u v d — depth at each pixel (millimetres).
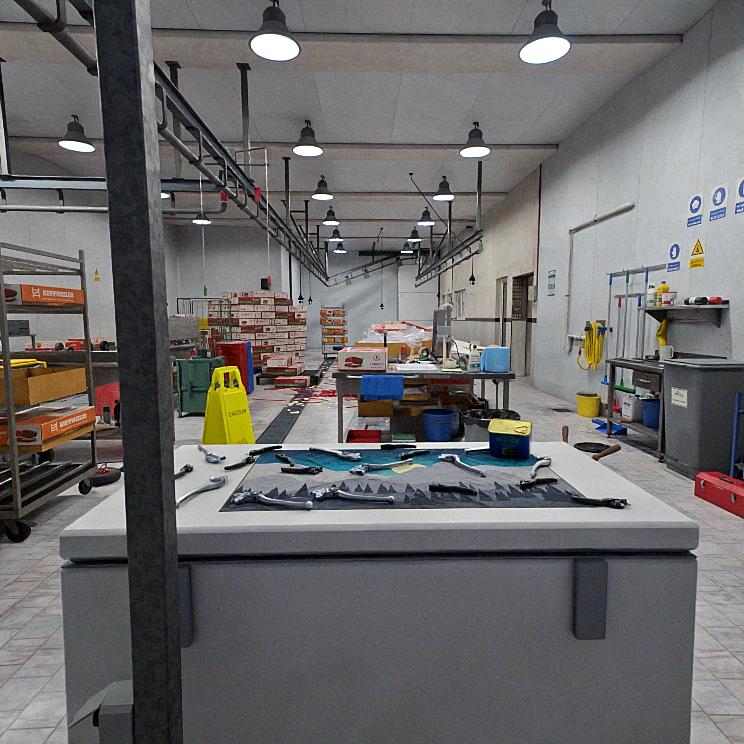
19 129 7390
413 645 1024
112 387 6180
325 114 6721
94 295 10249
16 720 1633
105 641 1003
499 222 11583
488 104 6429
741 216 4160
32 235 8380
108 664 1008
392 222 13830
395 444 1569
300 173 9432
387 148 7842
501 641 1028
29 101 6438
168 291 14118
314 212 12895
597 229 6612
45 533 3004
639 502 1123
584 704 1048
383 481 1257
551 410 6872
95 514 1060
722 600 2296
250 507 1088
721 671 1845
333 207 12312
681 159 4921
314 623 1012
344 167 9056
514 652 1032
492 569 1011
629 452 4749
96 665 1007
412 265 20221
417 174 9500
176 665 865
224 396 3313
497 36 4879
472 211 12812
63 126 7242
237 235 14803
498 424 1491
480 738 1049
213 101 6344
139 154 741
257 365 11334
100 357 4390
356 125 7099
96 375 4465
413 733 1044
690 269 4777
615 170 6162
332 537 994
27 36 4830
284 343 11944
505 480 1266
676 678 1047
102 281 10565
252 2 4386
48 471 3401
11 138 7671
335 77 5703
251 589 1001
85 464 3563
